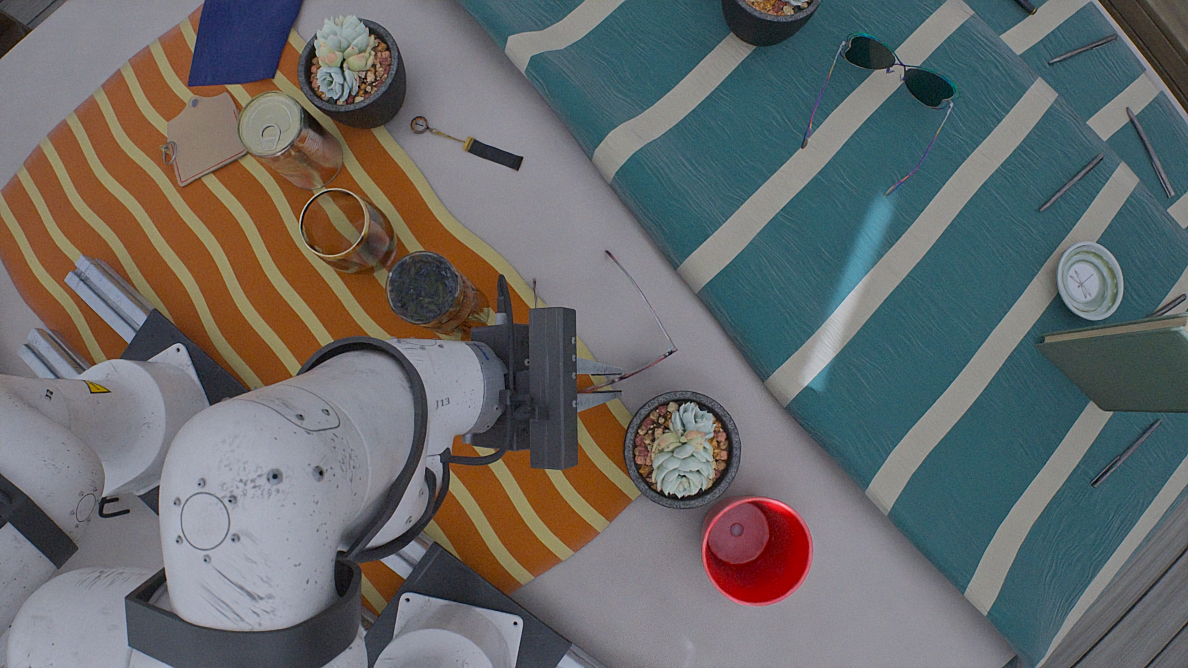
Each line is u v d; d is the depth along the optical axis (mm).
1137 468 673
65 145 722
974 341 690
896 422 678
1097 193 709
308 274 702
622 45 729
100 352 693
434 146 721
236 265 704
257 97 613
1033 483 672
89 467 395
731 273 671
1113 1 918
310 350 693
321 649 232
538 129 723
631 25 732
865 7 735
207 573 212
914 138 717
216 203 712
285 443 231
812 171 711
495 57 733
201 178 716
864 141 716
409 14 740
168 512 218
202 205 712
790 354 672
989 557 648
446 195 714
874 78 725
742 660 658
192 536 213
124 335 654
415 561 635
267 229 708
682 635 661
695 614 664
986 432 679
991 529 661
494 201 713
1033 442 677
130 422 540
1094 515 667
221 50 733
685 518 675
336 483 247
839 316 690
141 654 222
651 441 611
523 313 696
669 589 667
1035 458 675
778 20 643
